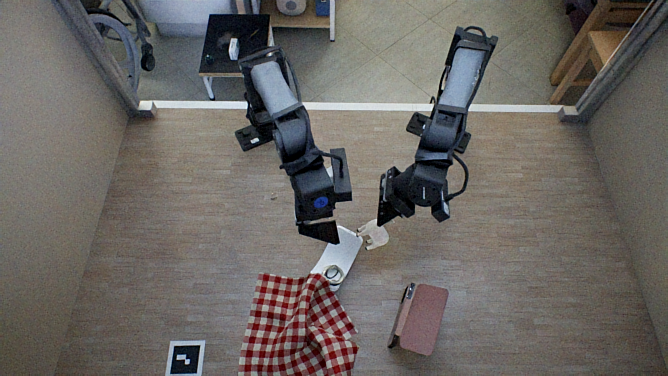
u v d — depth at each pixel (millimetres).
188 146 1282
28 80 893
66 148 1022
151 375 985
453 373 993
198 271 1102
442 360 1006
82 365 994
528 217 1182
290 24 2427
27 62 889
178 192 1209
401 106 1364
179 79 2381
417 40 2540
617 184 1183
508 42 2539
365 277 1098
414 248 1136
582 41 2096
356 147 1286
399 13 2649
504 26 2603
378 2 2694
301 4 2385
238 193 1209
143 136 1297
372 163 1260
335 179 795
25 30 882
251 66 853
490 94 2351
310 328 1011
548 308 1065
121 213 1177
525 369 998
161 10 2374
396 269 1109
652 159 1054
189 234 1149
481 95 2347
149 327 1035
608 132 1224
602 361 1008
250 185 1221
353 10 2658
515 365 1002
